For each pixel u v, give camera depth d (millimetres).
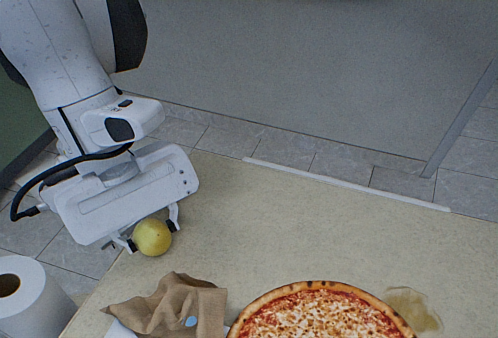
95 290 505
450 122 1435
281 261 529
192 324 435
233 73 1563
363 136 1601
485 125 1863
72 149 364
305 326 462
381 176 1661
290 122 1666
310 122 1631
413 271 524
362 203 595
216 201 590
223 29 1432
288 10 1306
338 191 609
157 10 1465
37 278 445
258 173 628
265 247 542
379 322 468
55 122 345
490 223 582
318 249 542
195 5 1400
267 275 515
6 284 462
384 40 1283
